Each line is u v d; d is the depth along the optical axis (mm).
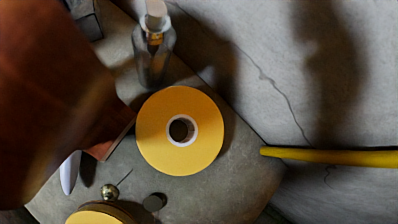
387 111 79
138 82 263
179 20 205
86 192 216
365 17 53
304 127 203
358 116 115
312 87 145
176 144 227
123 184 238
